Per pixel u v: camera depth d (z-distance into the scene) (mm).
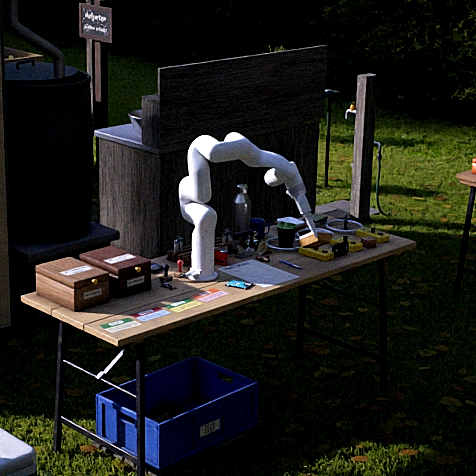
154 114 6776
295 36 12776
